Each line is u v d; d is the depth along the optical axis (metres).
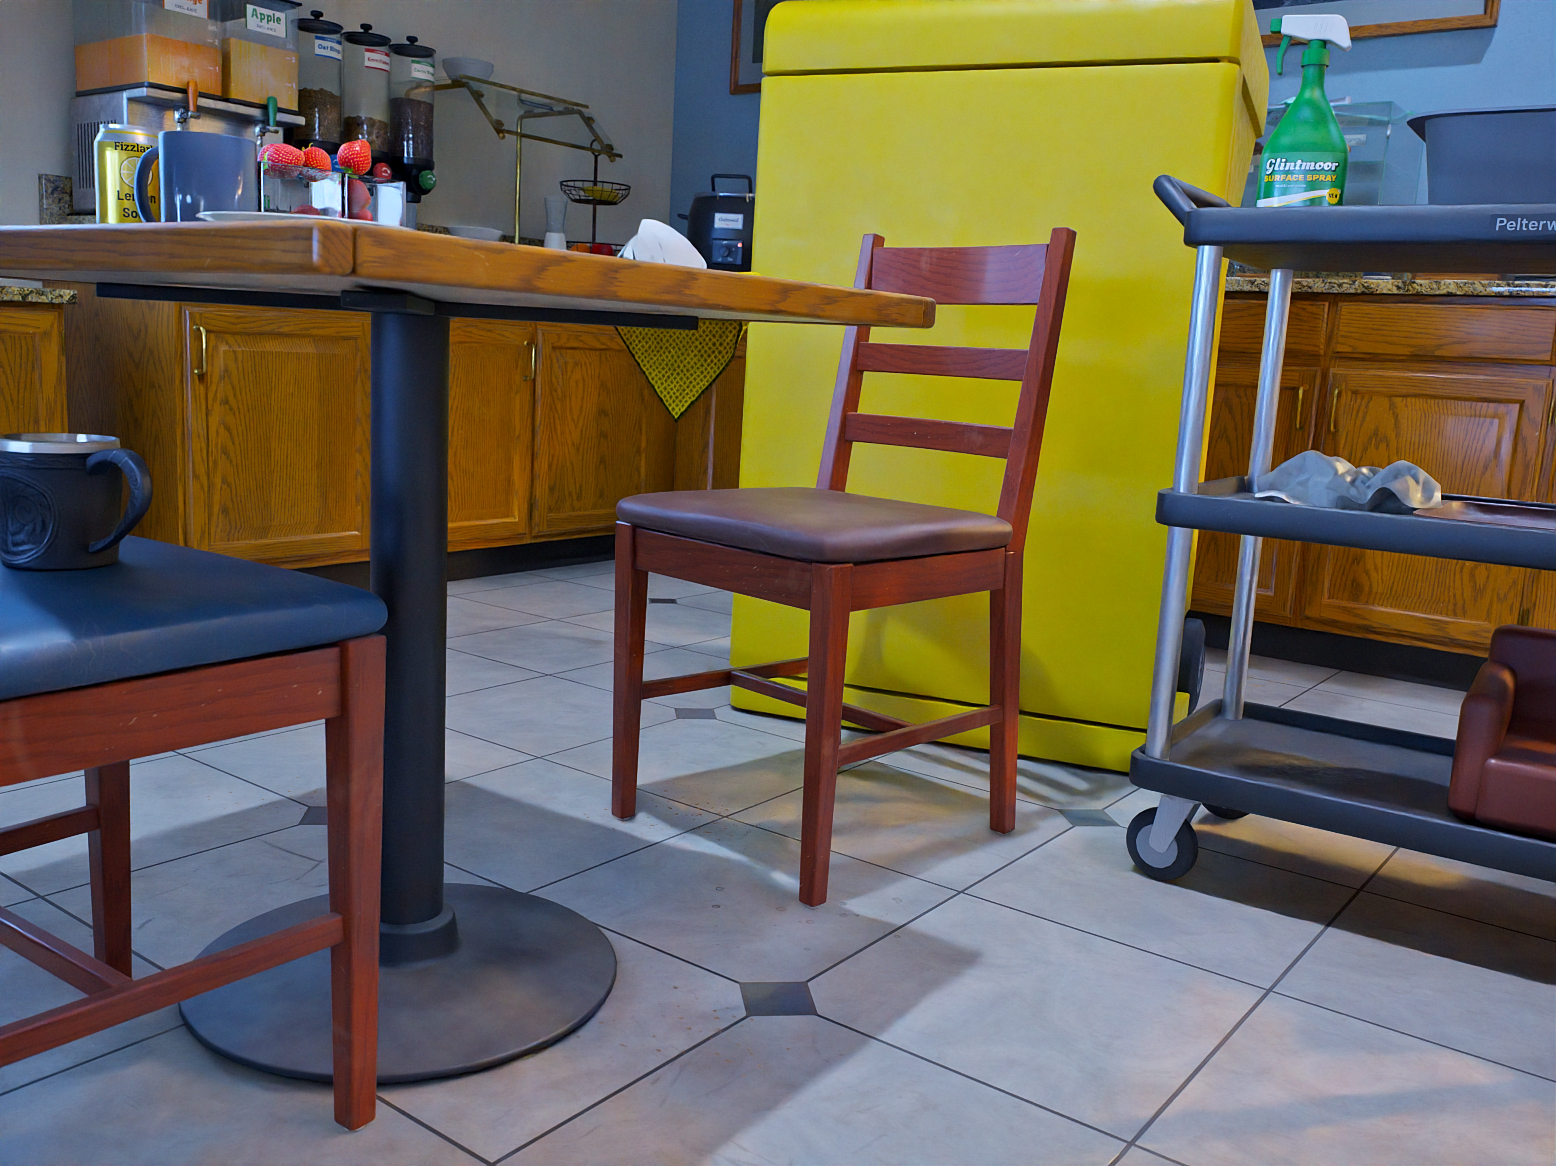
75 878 1.656
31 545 1.049
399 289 1.098
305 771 2.099
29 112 3.221
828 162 2.366
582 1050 1.317
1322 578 3.148
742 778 2.179
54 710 0.904
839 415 2.111
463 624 3.223
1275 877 1.871
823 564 1.604
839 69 2.343
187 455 3.008
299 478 3.237
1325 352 3.110
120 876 1.364
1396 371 3.013
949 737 2.402
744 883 1.751
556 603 3.540
